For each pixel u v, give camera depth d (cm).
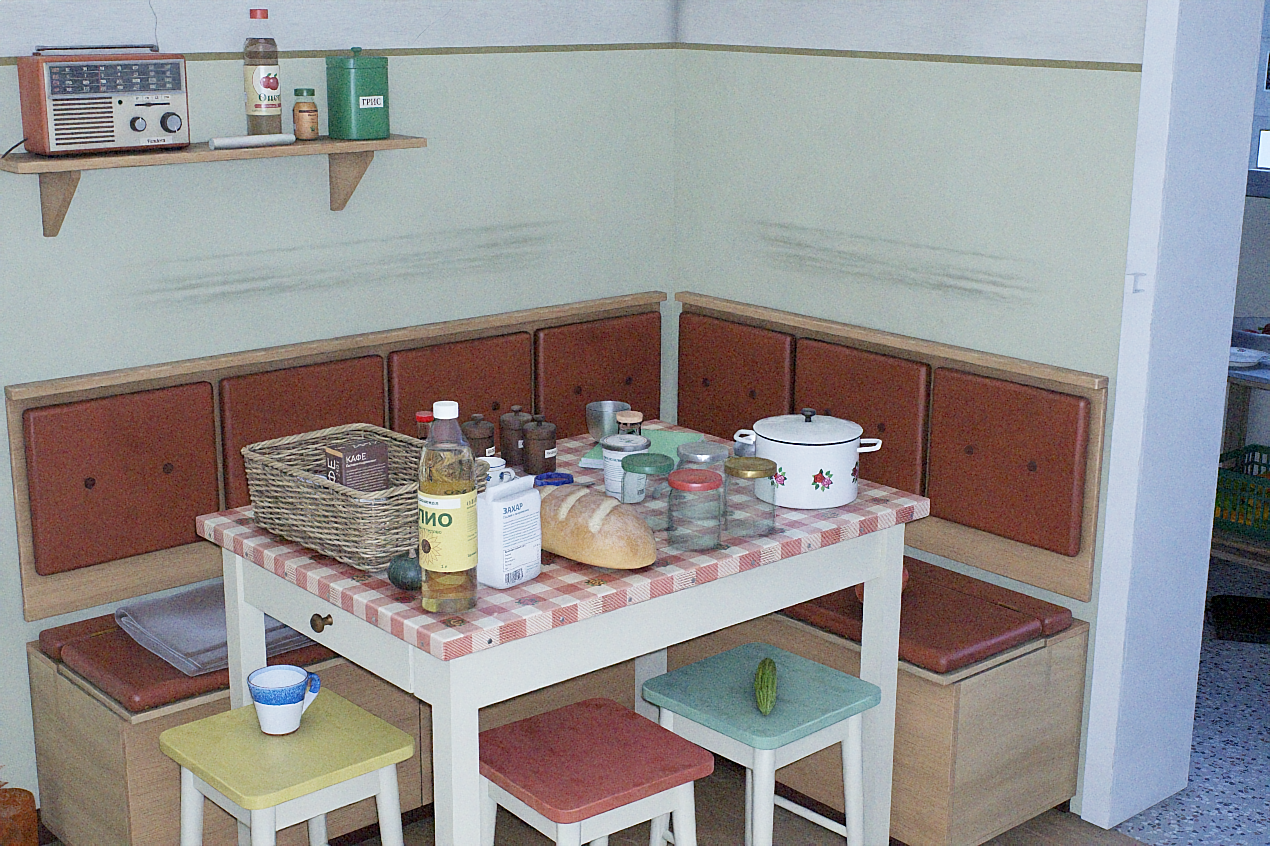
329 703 275.5
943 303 339.4
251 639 277.1
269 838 249.1
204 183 316.1
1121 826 329.8
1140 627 321.4
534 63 360.7
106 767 288.3
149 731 282.8
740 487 292.2
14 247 294.9
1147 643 324.3
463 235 357.2
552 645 241.7
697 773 254.7
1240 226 316.9
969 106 327.0
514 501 240.6
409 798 322.4
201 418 317.6
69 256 301.7
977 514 332.8
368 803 316.2
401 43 338.2
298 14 322.0
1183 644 333.6
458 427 357.7
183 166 312.7
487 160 357.6
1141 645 323.0
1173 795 342.7
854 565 283.3
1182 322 310.0
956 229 334.0
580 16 366.3
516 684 238.6
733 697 279.1
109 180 303.9
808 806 335.6
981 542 337.3
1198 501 326.6
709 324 382.3
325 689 280.9
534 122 363.7
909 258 344.2
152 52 304.5
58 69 280.2
